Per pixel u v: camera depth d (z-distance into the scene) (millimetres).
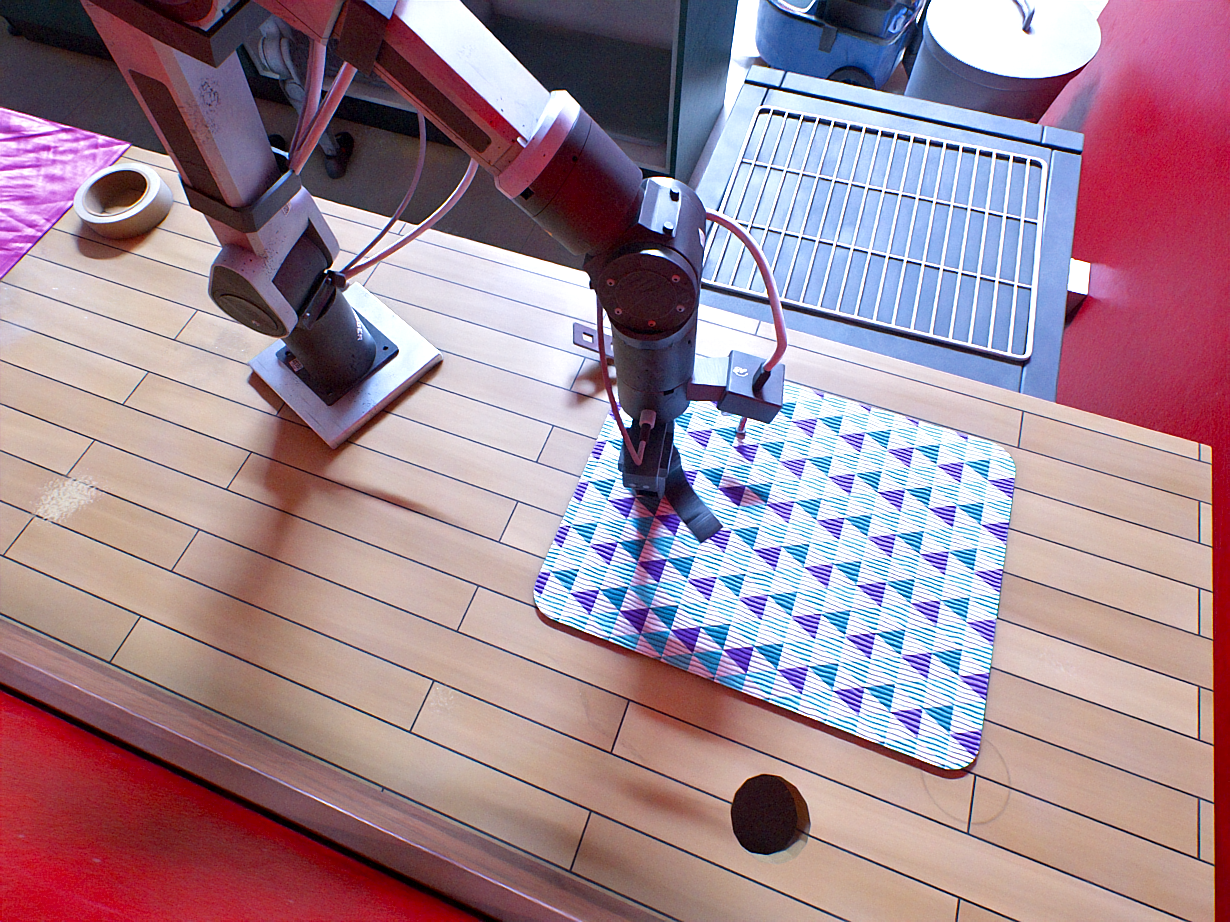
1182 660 487
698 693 487
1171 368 864
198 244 693
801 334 622
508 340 629
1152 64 1220
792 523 537
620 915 395
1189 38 1113
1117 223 1149
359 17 248
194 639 514
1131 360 963
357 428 587
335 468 575
